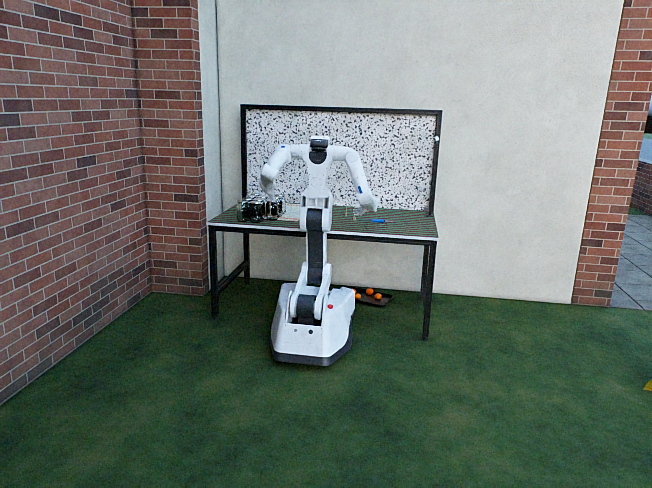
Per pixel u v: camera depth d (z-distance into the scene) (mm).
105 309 3826
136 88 4048
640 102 3998
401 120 4207
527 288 4533
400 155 4284
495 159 4284
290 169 4474
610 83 3996
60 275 3289
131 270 4160
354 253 4707
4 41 2718
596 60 3969
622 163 4135
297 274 4855
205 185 4361
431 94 4228
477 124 4233
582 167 4191
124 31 3829
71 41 3245
